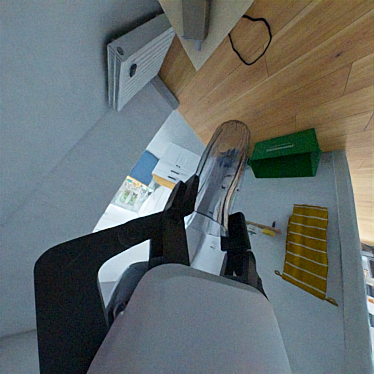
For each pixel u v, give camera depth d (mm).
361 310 510
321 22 452
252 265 77
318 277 629
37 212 538
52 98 331
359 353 461
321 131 841
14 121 274
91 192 701
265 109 883
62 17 227
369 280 2267
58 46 256
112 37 377
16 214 491
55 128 420
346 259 621
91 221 705
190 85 951
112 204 5104
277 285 788
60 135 471
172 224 51
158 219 53
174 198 67
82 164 663
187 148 1927
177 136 1725
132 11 372
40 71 257
